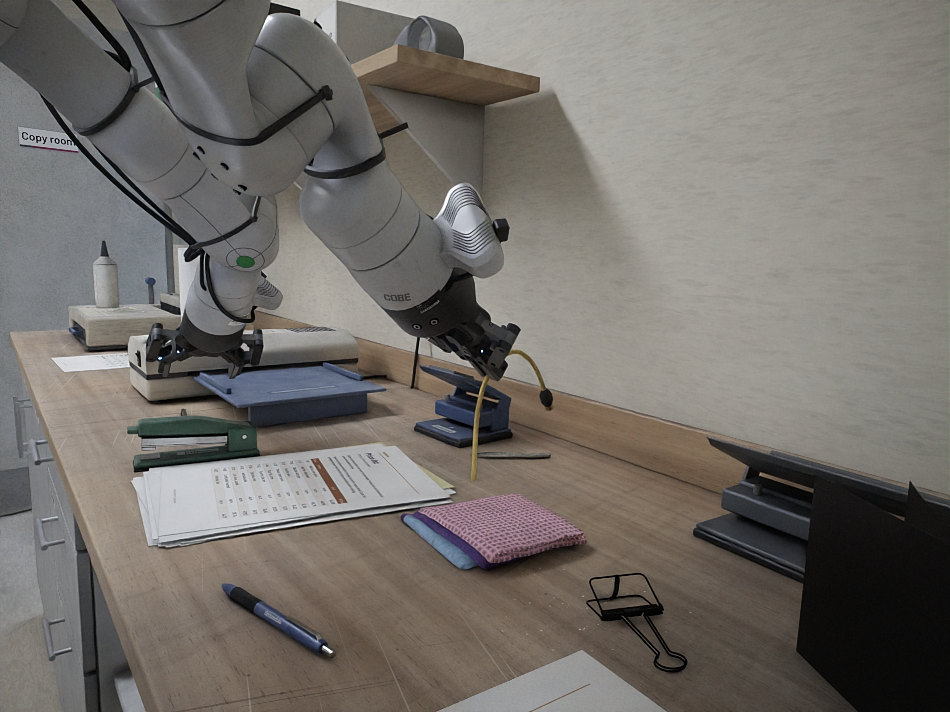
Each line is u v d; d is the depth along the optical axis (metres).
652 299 0.900
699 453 0.824
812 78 0.712
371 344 1.500
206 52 0.319
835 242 0.705
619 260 0.941
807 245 0.728
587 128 0.972
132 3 0.295
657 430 0.873
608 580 0.586
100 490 0.763
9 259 2.721
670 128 0.858
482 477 0.840
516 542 0.605
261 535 0.656
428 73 0.931
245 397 1.041
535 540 0.612
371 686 0.436
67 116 0.562
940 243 0.629
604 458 0.933
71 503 0.783
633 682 0.448
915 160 0.641
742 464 0.778
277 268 2.016
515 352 0.678
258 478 0.797
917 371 0.652
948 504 0.499
